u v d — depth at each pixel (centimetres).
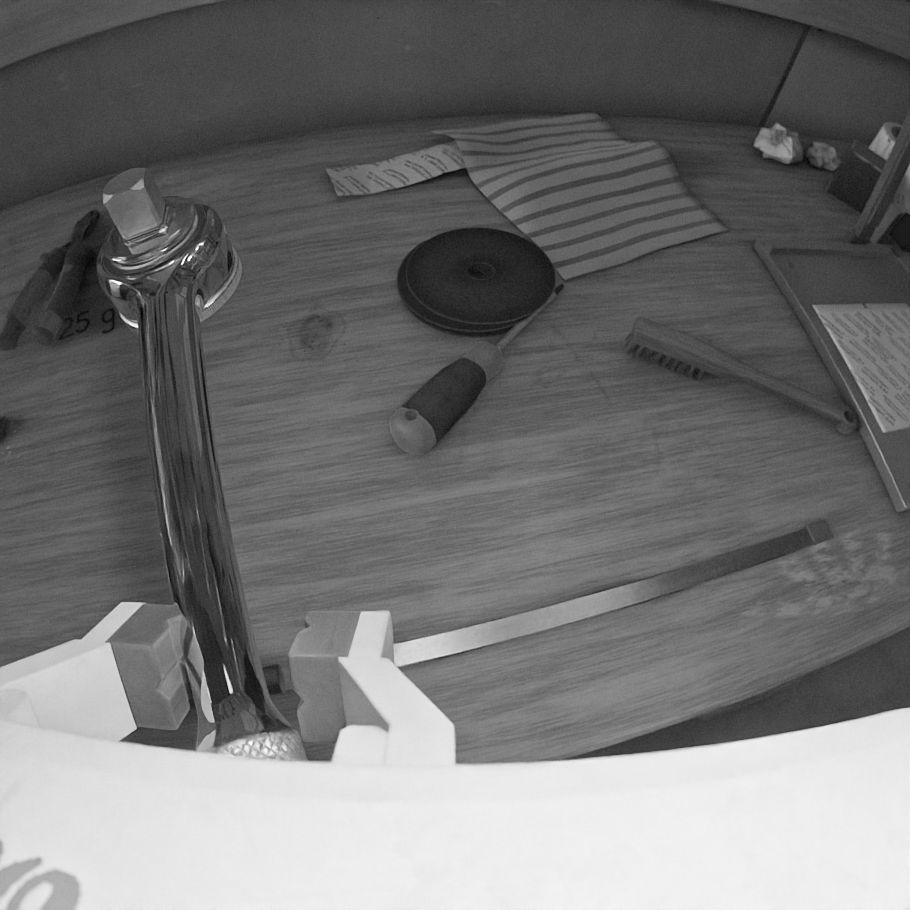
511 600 33.8
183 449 10.6
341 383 39.6
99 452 36.3
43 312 38.2
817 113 59.4
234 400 38.6
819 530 36.4
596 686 31.8
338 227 46.6
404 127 54.1
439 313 41.3
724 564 35.2
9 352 39.7
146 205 12.5
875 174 49.8
